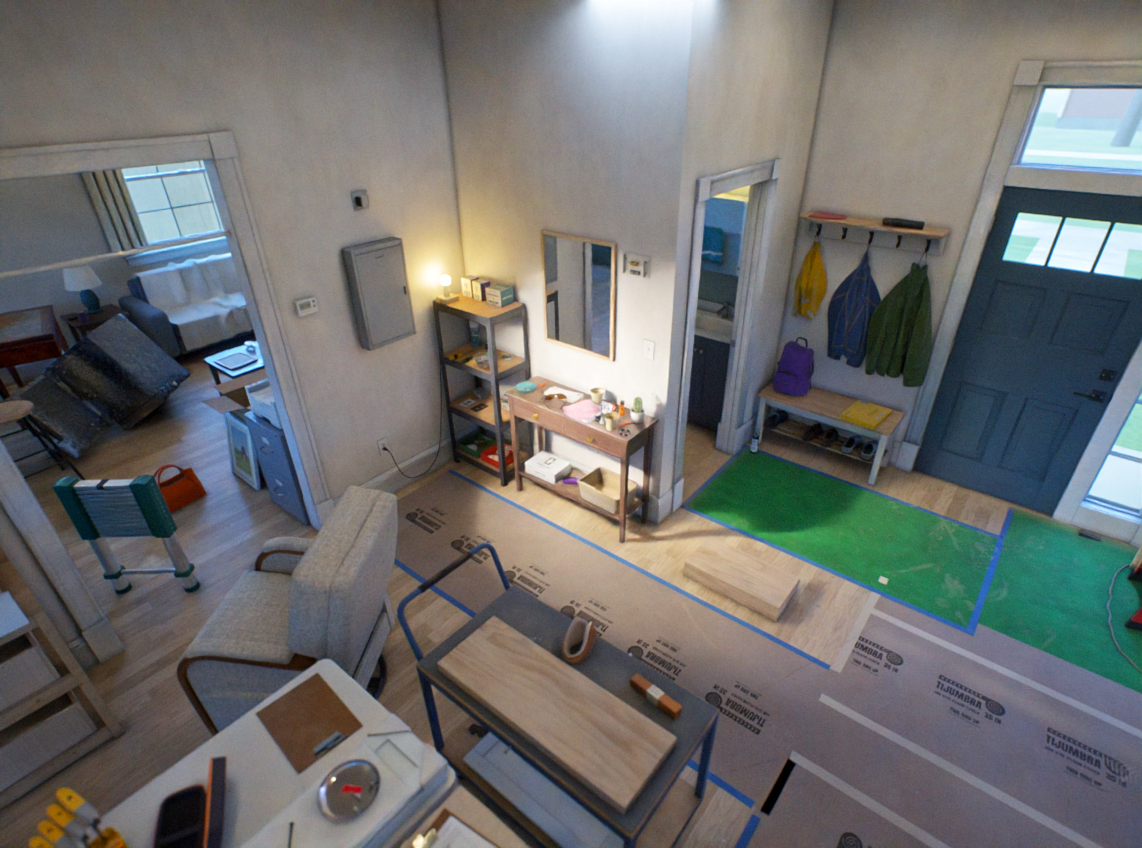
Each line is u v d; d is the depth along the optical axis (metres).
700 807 2.613
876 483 4.584
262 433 4.014
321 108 3.251
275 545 3.066
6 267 5.822
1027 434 4.116
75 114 2.511
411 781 1.863
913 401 4.494
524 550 3.996
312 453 3.876
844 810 2.596
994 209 3.708
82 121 2.534
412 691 3.108
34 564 2.908
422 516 4.299
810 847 2.476
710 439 5.128
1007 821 2.556
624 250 3.471
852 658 3.253
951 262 3.975
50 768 2.722
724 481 4.620
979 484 4.443
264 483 4.648
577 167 3.433
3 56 2.310
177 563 3.582
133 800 1.907
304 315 3.525
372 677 3.141
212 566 3.887
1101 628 3.408
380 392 4.155
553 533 4.136
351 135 3.424
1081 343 3.731
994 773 2.725
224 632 2.777
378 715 2.147
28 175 2.453
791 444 5.053
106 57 2.529
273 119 3.087
